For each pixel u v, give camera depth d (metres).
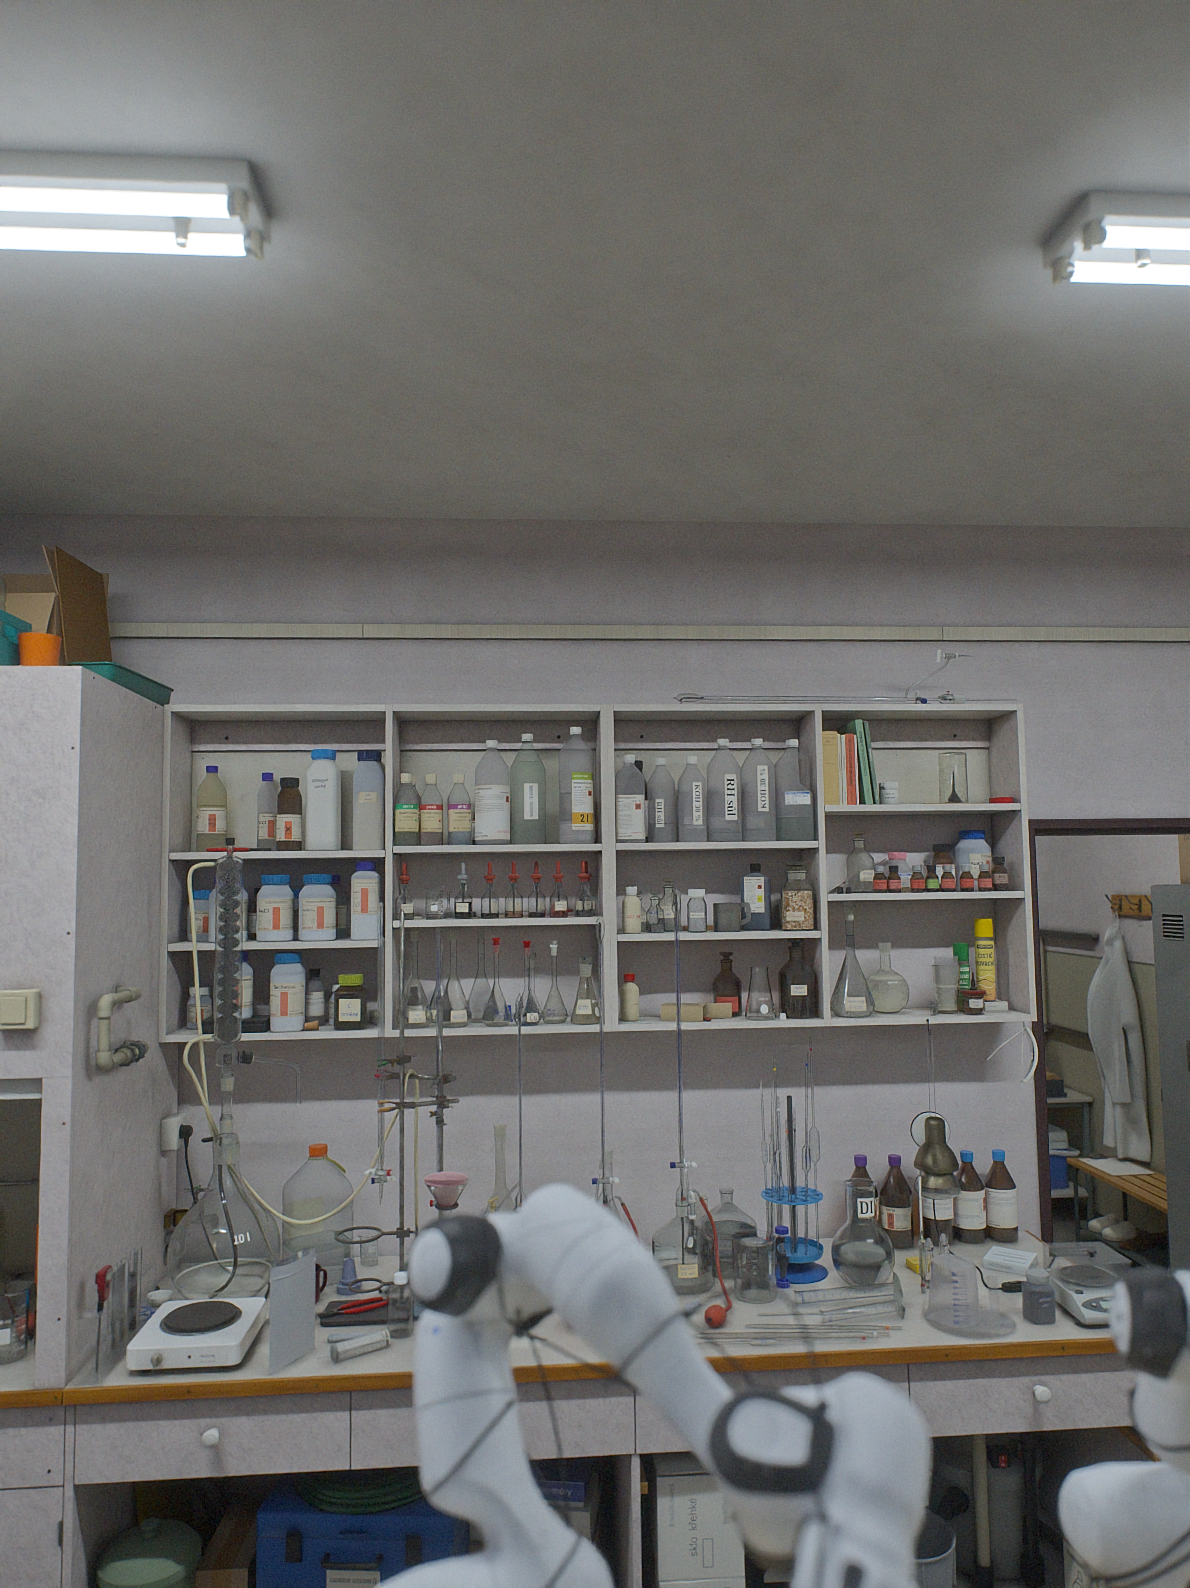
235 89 1.413
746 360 2.172
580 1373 2.286
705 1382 1.062
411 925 2.883
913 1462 0.872
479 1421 1.134
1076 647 3.299
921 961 3.185
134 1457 2.224
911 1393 2.356
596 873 3.131
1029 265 1.847
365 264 1.817
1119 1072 5.256
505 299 1.932
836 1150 3.123
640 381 2.257
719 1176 3.091
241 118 1.467
